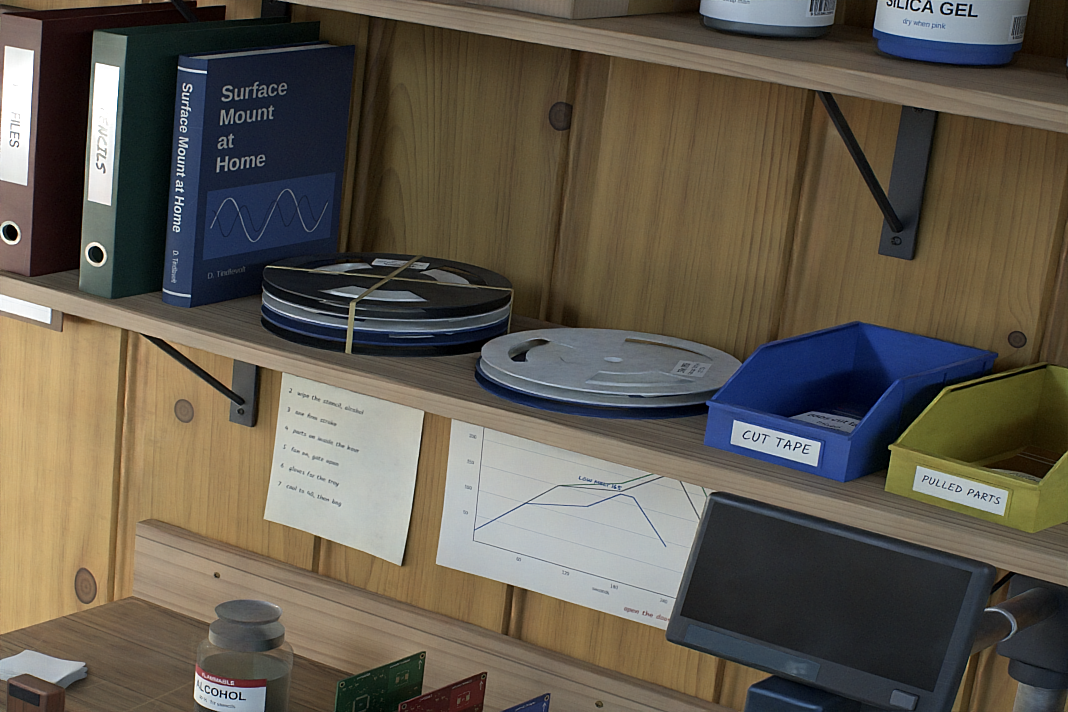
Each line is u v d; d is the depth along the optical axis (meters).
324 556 2.206
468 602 2.119
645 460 1.682
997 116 1.506
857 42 1.687
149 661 2.183
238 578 2.243
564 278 1.985
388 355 1.858
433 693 1.973
